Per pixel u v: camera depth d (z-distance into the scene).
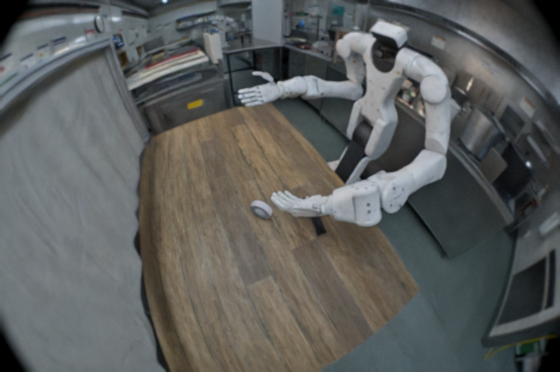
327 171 0.737
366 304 0.430
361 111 0.756
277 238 0.563
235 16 4.671
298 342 0.374
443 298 0.960
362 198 0.378
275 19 1.949
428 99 0.402
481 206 0.730
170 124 1.361
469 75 1.483
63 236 0.184
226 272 0.492
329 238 0.564
